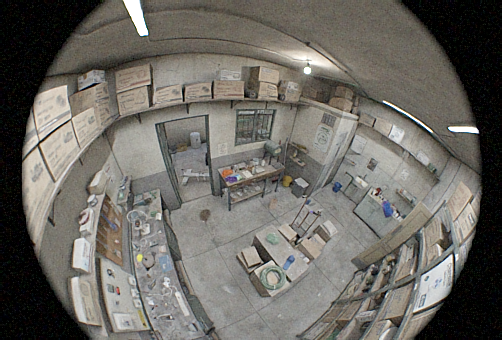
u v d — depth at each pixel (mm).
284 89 2194
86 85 367
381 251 1485
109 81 814
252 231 2695
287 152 3824
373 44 304
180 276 1595
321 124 2629
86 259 296
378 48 308
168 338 472
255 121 2720
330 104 2319
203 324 724
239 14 412
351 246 2407
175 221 2602
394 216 2087
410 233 998
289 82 2091
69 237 260
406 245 1036
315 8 238
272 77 1864
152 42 573
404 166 1992
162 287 979
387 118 2106
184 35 650
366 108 2536
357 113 2828
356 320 617
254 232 2680
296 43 805
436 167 1082
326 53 826
